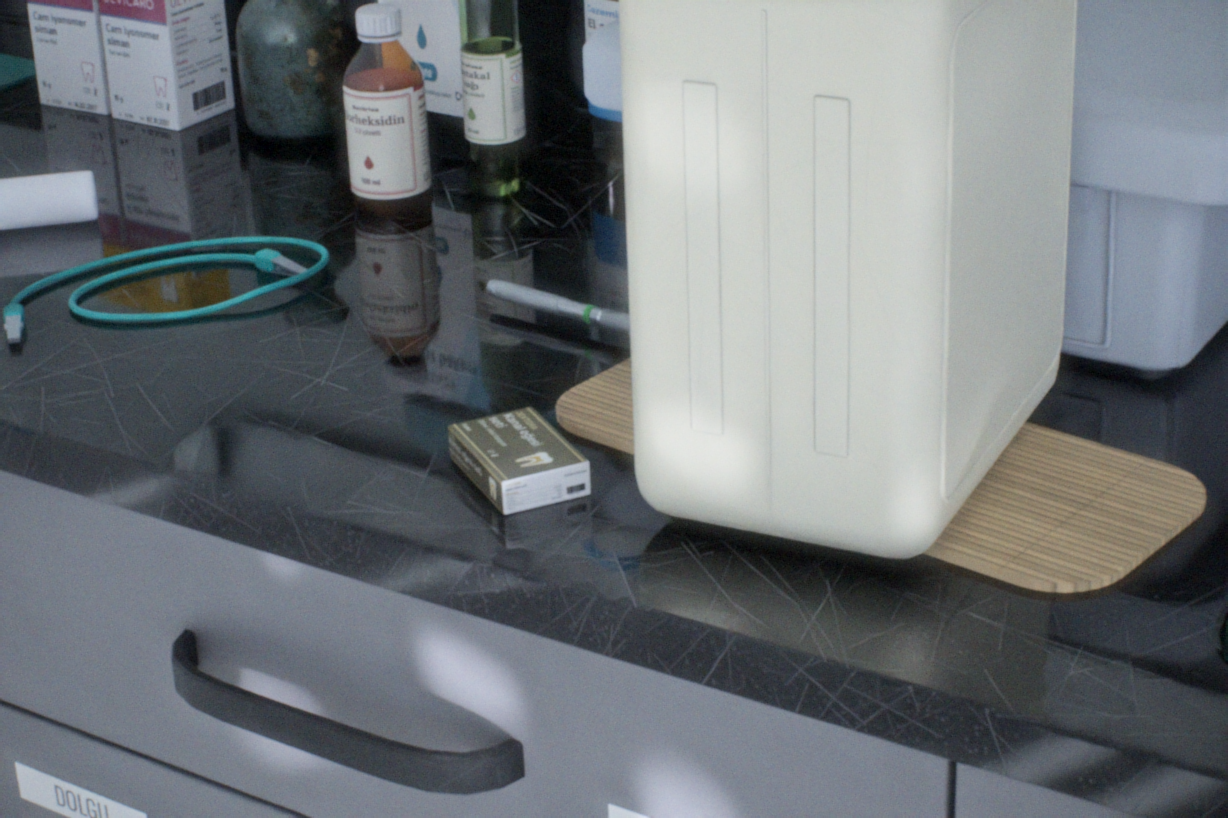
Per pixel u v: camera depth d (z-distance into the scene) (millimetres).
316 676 1078
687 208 906
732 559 958
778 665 898
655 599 932
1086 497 985
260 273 1258
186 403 1113
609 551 968
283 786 1121
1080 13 1165
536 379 1122
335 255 1277
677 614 921
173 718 1148
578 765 1006
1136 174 1030
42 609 1173
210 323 1199
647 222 918
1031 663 878
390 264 1262
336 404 1106
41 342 1186
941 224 876
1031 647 888
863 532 929
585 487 1011
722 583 941
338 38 1424
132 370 1150
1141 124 1024
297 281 1231
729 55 874
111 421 1099
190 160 1428
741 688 913
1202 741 826
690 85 885
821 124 867
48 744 1214
